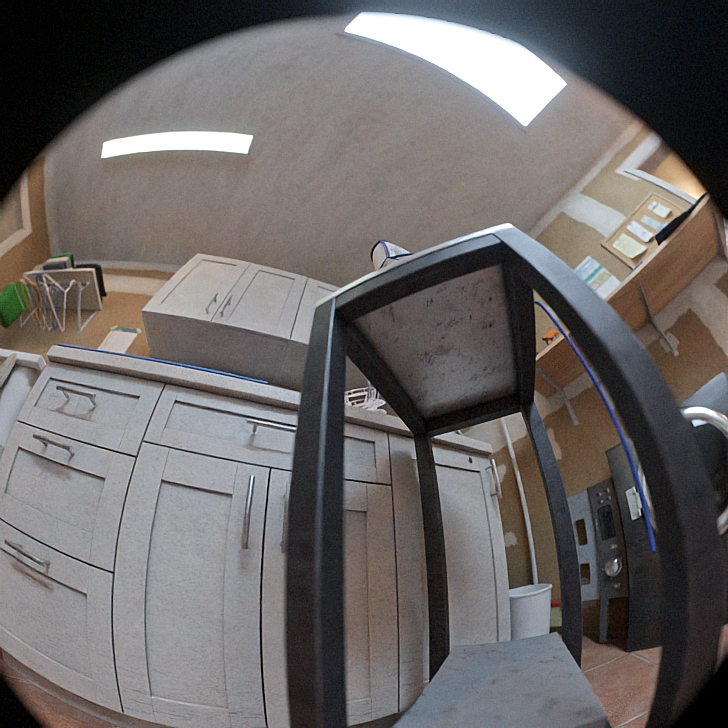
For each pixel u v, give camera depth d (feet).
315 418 0.789
